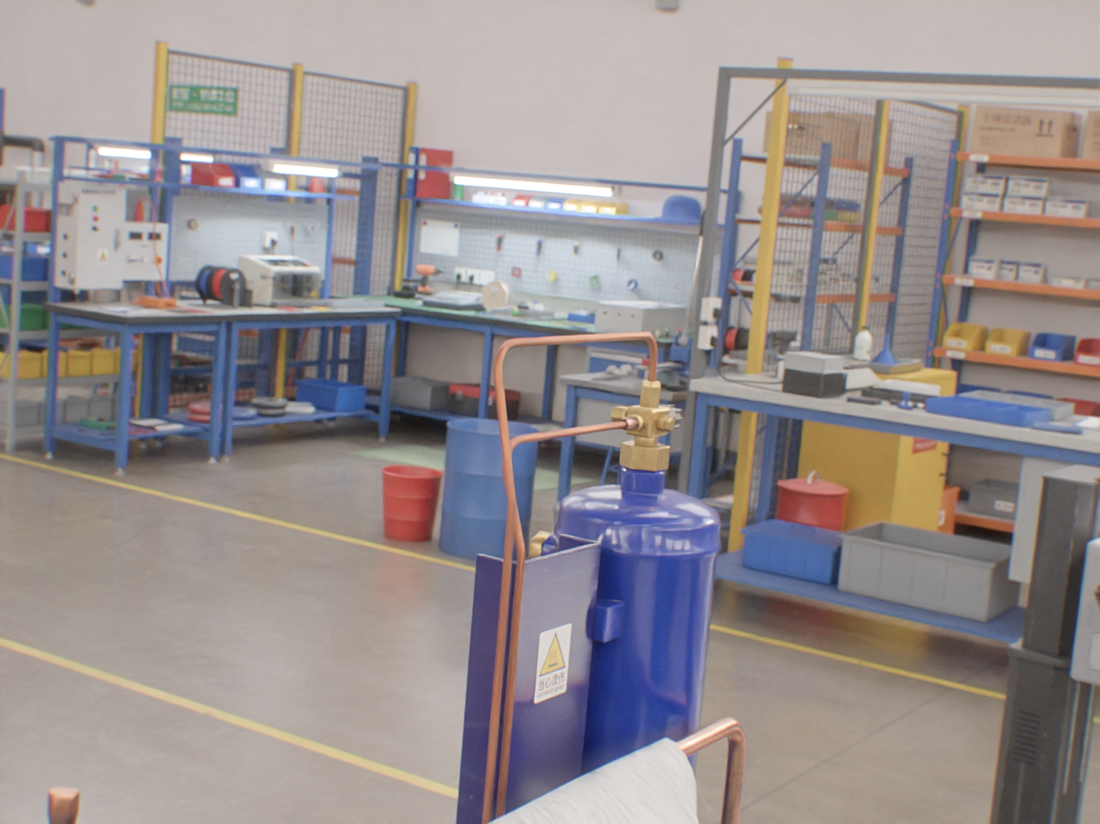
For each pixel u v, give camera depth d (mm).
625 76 9744
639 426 1380
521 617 1243
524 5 10106
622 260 9780
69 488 7676
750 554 6406
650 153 9686
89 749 4332
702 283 6323
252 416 9134
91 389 10968
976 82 5683
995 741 5038
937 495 7563
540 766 1299
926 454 7364
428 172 10284
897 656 5927
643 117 9696
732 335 9166
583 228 9916
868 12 8880
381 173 10470
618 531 1349
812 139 7136
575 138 9967
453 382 10607
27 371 8526
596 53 9844
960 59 8618
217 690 4906
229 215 9247
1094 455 5465
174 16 11770
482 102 10330
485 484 6857
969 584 5879
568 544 1341
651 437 1390
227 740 4486
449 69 10455
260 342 10010
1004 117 8075
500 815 1241
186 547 6694
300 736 4566
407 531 7128
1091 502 2829
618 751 1373
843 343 9092
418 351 10749
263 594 6056
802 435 7328
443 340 10629
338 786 4217
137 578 6136
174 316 8221
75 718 4561
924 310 8543
